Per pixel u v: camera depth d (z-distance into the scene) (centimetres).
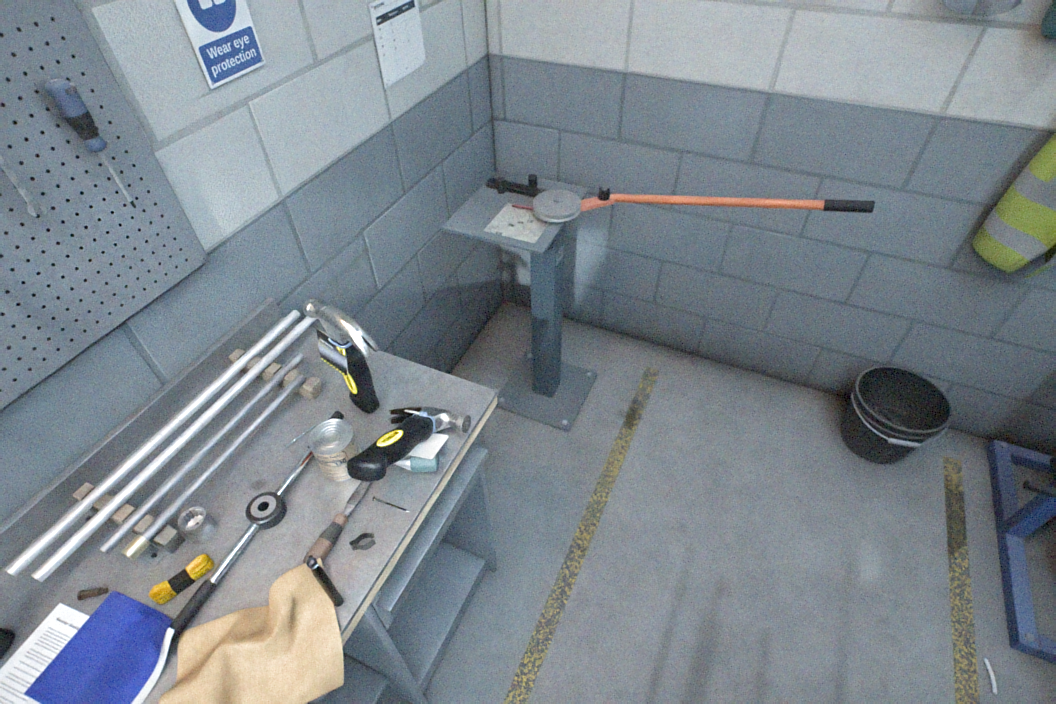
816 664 163.2
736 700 157.4
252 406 115.1
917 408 208.7
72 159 89.1
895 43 148.3
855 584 178.7
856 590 177.4
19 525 97.6
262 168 124.7
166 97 101.3
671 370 244.0
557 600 177.5
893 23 145.8
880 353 210.6
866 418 197.0
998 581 178.2
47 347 93.8
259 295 134.6
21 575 96.2
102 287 99.1
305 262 145.6
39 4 79.8
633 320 251.7
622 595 178.1
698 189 198.0
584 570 184.0
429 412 112.7
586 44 181.6
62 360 96.5
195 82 105.4
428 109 175.0
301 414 119.0
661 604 175.9
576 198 173.4
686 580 180.9
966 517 193.5
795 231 193.3
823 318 210.9
